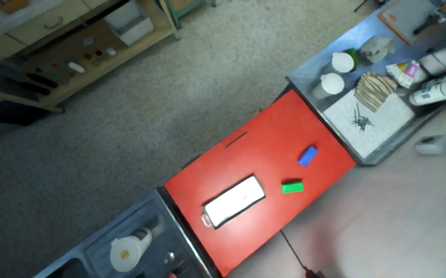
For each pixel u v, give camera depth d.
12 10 0.981
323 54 0.955
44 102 1.615
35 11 1.009
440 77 0.844
